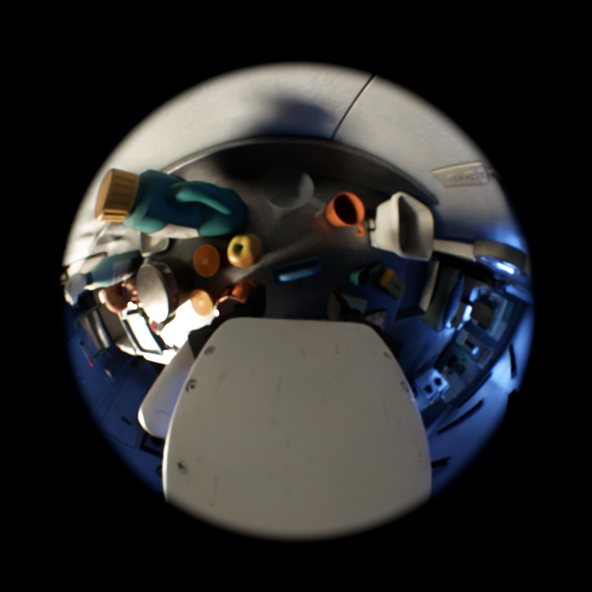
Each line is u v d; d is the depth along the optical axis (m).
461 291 0.523
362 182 0.194
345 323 0.073
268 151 0.111
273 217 0.234
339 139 0.089
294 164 0.156
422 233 0.203
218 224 0.162
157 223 0.070
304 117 0.051
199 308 0.257
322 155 0.124
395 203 0.146
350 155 0.112
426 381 2.942
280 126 0.067
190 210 0.110
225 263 0.257
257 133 0.075
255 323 0.066
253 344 0.050
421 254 0.220
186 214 0.106
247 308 0.092
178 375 0.183
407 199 0.146
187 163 0.075
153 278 0.146
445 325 0.667
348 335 0.061
